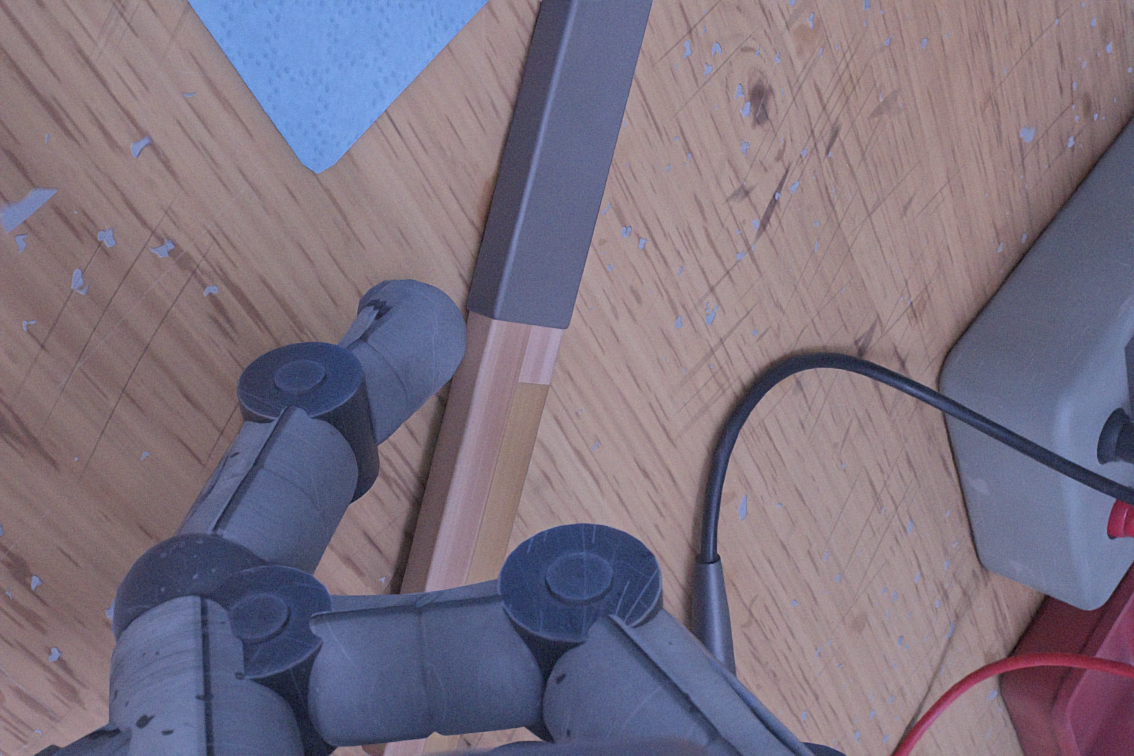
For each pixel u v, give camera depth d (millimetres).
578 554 159
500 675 153
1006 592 452
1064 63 380
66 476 206
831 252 328
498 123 245
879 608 395
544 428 276
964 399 374
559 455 281
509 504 261
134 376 210
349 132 223
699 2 272
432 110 234
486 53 239
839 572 373
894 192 339
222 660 150
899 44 323
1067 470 341
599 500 294
